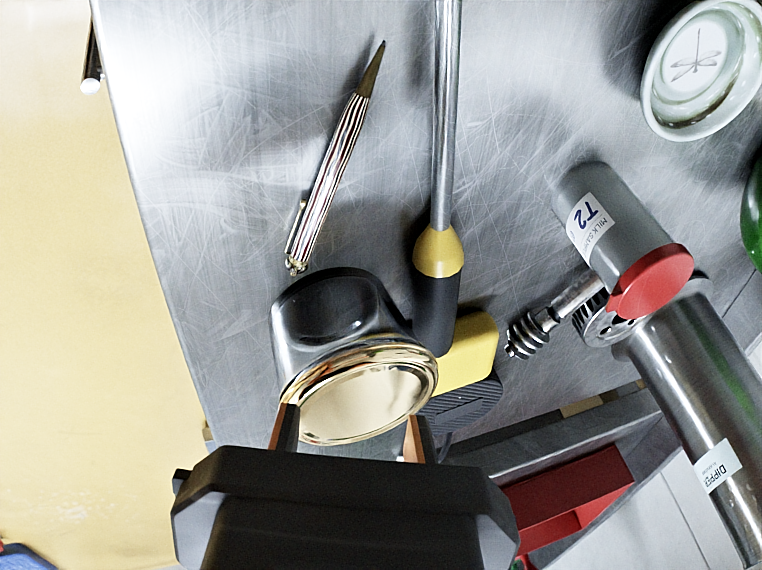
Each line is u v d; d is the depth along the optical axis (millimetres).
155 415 1991
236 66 206
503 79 249
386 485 192
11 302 1371
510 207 322
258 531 169
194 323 313
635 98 281
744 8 221
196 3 180
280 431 239
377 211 293
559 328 455
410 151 268
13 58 904
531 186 313
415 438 246
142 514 2599
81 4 882
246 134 233
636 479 793
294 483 188
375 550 167
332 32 207
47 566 2699
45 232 1253
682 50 249
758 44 242
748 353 552
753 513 374
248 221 271
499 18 222
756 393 407
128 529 2693
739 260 480
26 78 949
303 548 165
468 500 189
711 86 273
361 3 200
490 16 220
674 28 219
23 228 1218
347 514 181
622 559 985
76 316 1499
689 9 212
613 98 277
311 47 210
